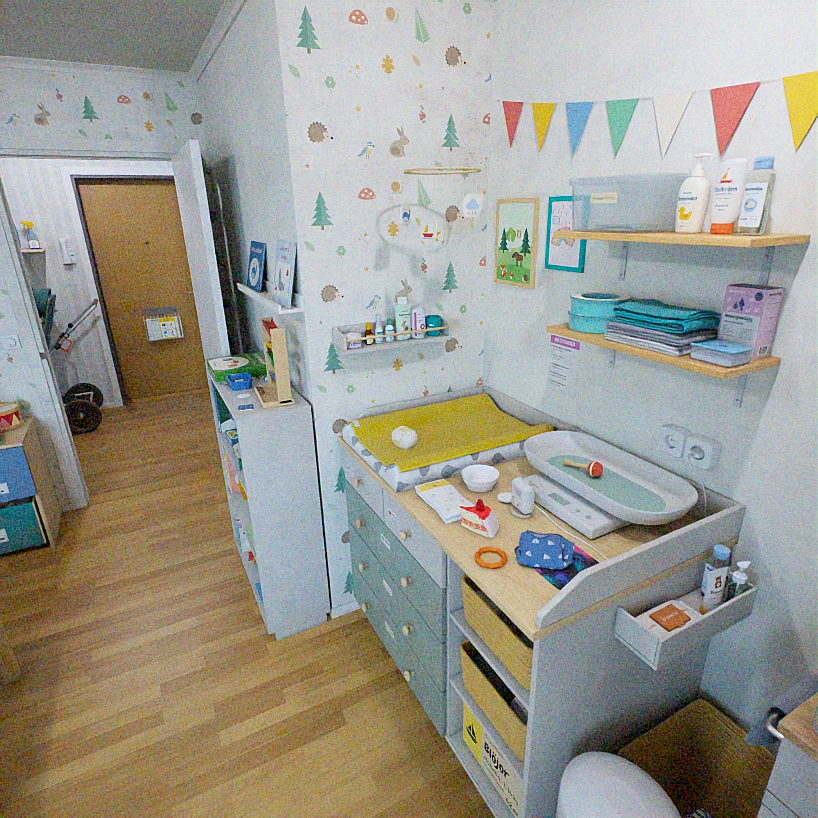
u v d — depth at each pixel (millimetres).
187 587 2622
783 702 1040
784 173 1175
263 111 1899
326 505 2208
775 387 1276
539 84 1766
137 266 4958
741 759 1482
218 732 1887
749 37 1186
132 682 2096
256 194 2220
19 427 2902
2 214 2741
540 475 1685
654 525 1480
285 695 2026
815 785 914
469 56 1907
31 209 4357
